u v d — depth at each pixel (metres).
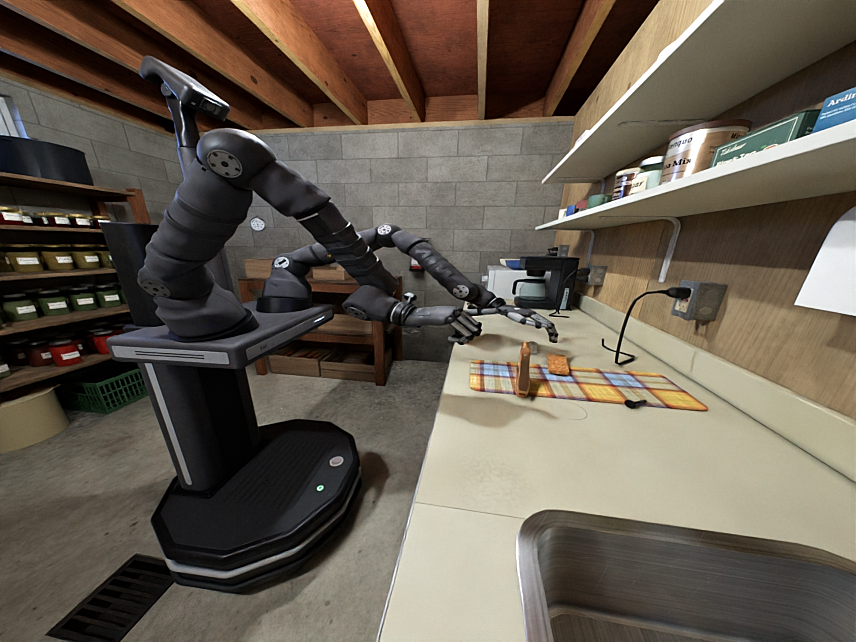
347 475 0.980
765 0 0.347
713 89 0.541
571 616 0.312
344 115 2.018
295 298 0.893
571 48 1.272
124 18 1.275
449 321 0.500
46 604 0.775
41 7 1.049
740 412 0.512
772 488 0.349
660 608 0.302
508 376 0.634
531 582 0.246
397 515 1.048
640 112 0.637
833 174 0.314
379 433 1.500
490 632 0.215
